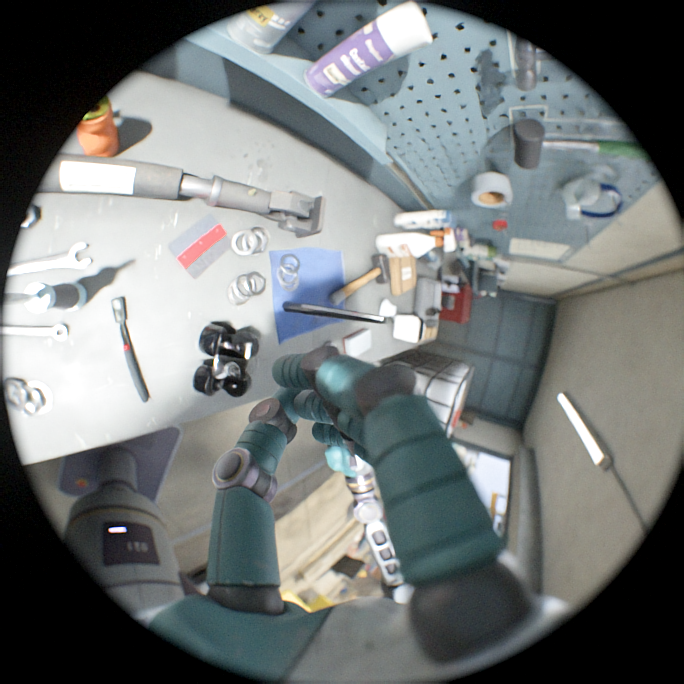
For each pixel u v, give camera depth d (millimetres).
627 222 242
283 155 329
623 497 304
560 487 894
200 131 184
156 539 260
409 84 168
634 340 532
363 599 52
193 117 160
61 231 84
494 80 111
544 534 744
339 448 475
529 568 568
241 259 346
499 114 174
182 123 153
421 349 3823
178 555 813
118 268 174
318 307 379
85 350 150
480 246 914
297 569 2326
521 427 2608
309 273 488
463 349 3335
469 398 3310
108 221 138
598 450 604
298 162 363
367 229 621
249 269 366
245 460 105
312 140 355
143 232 190
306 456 1965
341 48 90
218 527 65
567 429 1172
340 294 556
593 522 400
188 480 980
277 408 147
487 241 900
